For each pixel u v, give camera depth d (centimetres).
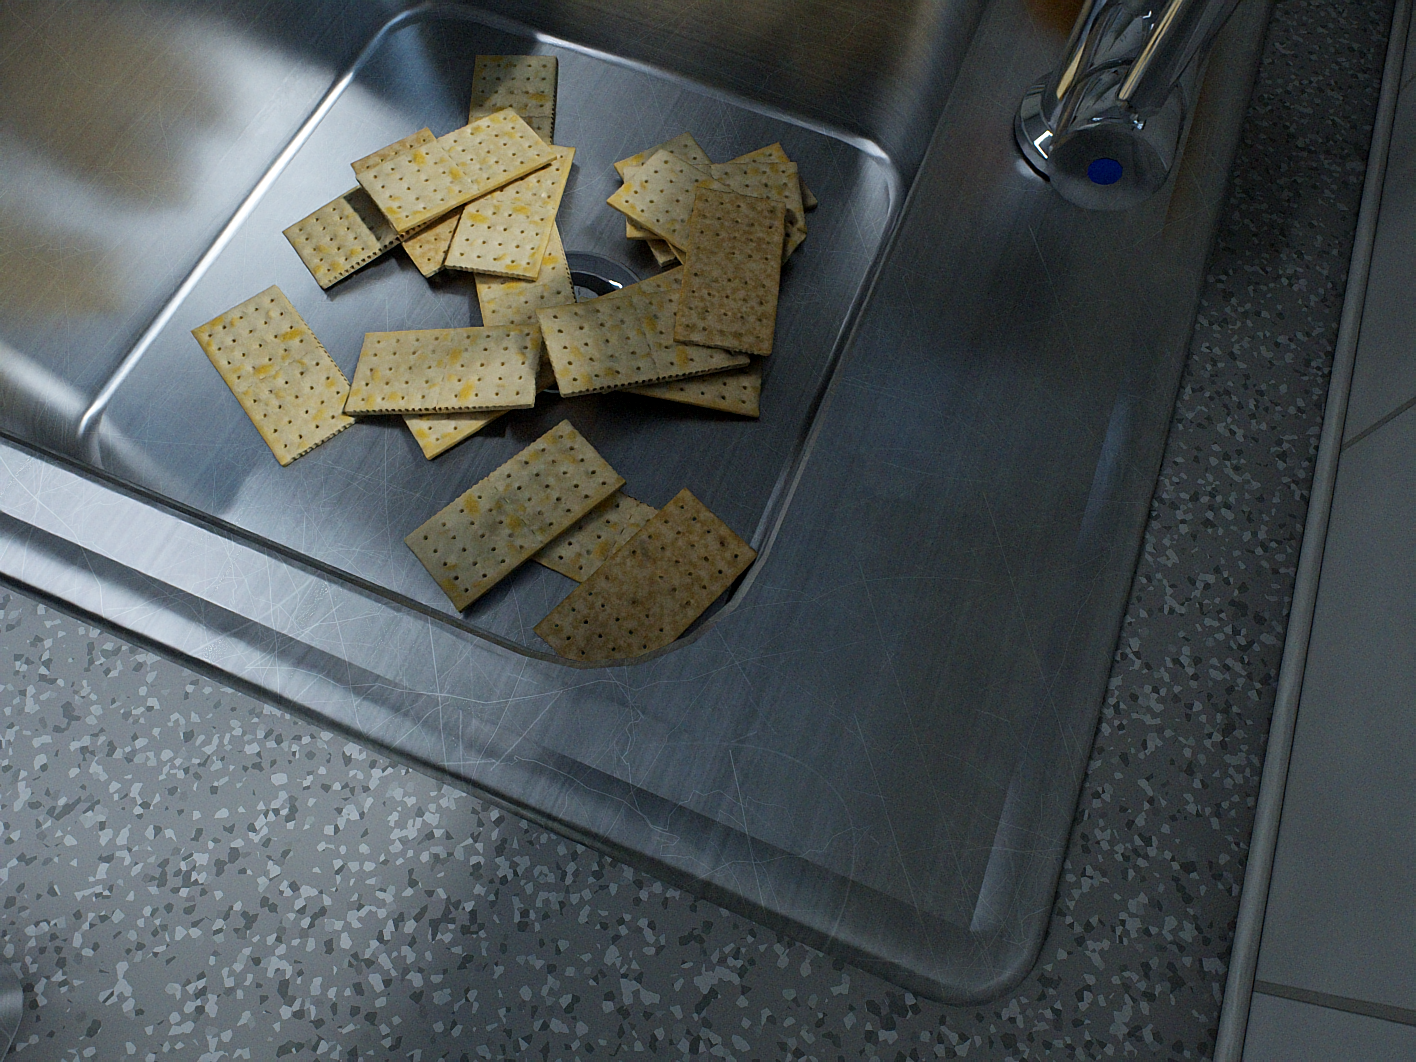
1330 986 18.3
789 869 21.5
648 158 50.7
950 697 23.2
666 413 45.7
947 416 26.3
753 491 44.1
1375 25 33.0
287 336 46.5
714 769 22.4
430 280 48.5
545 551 42.4
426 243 48.3
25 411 41.3
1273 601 24.6
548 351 42.8
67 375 43.5
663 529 42.3
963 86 31.2
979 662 23.6
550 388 45.9
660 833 21.7
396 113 52.9
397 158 49.1
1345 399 26.5
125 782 22.3
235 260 48.8
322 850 21.8
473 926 21.2
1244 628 24.3
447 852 21.8
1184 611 24.4
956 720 23.0
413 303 47.9
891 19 45.9
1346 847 19.4
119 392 45.6
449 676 23.2
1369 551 22.7
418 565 42.4
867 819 22.1
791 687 23.3
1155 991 21.0
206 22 44.1
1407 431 23.1
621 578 41.4
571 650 40.2
